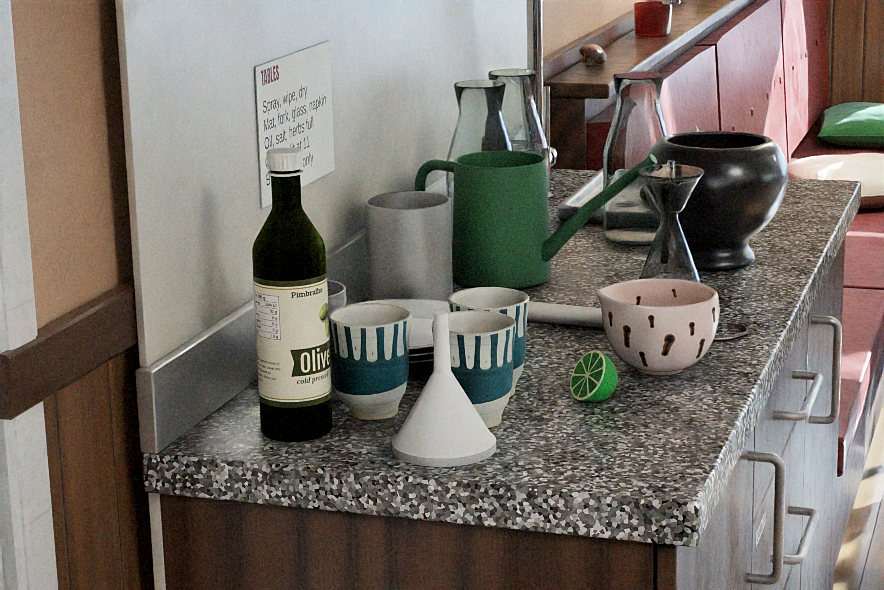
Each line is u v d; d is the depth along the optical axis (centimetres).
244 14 188.1
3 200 149.2
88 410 167.8
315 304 172.2
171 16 172.5
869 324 367.4
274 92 196.0
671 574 161.3
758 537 210.4
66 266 163.1
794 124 507.5
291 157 169.6
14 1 152.4
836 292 278.1
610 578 162.9
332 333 179.5
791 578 244.0
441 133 251.9
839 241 257.9
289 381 173.1
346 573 171.0
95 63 166.0
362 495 167.3
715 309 190.2
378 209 212.5
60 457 164.0
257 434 177.6
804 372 231.2
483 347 173.9
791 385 231.8
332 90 212.5
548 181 276.0
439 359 169.6
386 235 212.6
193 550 175.4
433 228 212.8
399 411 183.2
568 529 161.9
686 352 189.1
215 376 184.1
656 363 189.8
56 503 163.2
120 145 171.4
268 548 172.8
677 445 172.0
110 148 169.6
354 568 170.6
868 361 345.4
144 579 180.6
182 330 178.6
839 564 368.0
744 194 226.6
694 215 228.5
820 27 561.5
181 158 176.2
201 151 180.3
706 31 406.4
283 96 198.4
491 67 272.8
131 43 165.3
